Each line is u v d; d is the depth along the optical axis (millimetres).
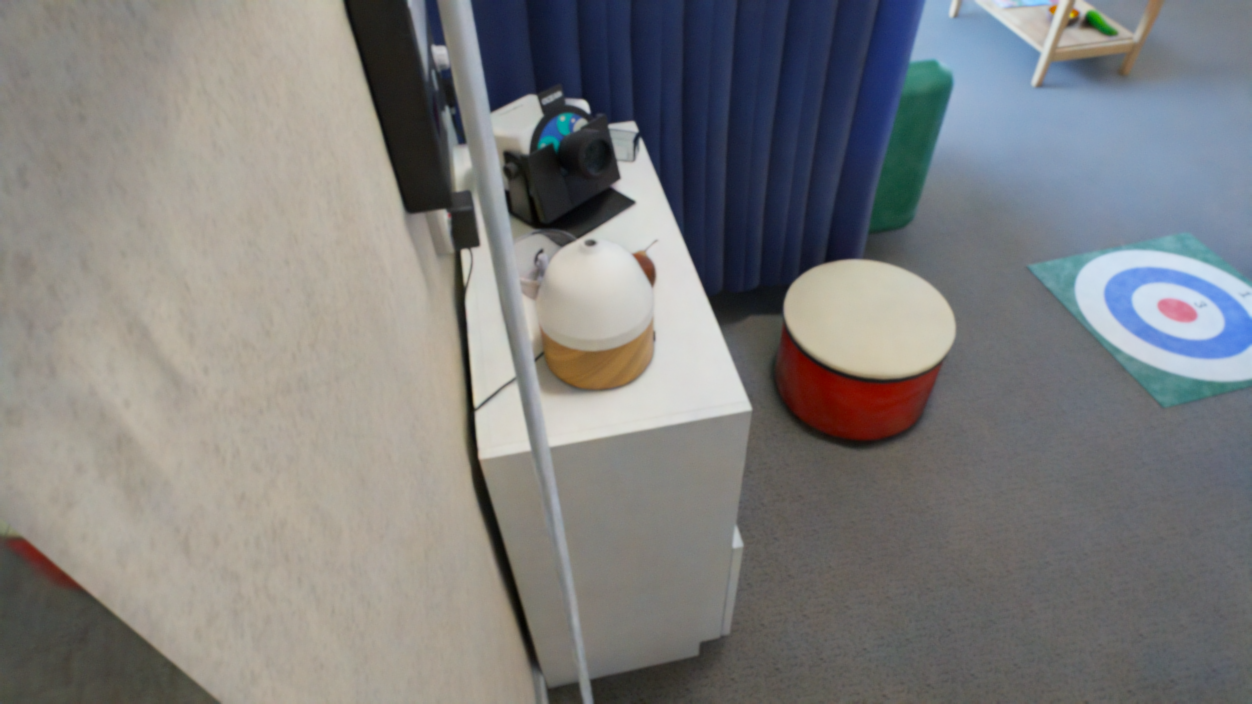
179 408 241
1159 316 2222
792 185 1886
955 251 2453
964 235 2508
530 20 1493
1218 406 1993
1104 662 1549
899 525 1777
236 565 262
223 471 265
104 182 219
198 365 259
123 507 201
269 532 296
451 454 853
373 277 583
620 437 989
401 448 580
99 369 201
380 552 463
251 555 276
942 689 1521
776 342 2195
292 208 401
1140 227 2513
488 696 821
